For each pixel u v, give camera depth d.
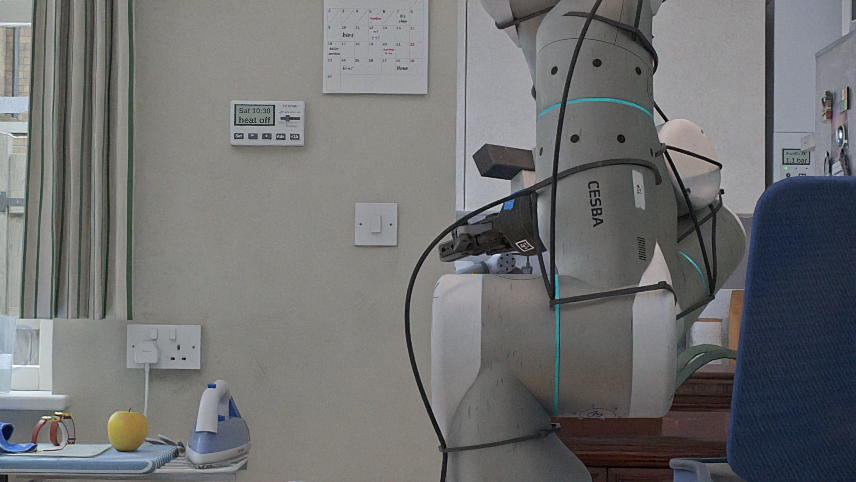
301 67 3.563
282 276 3.552
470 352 1.432
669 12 5.893
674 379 1.438
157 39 3.568
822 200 1.213
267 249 3.554
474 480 1.438
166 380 3.549
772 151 5.922
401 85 3.551
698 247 1.834
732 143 5.880
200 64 3.565
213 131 3.561
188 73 3.565
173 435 3.546
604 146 1.495
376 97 3.560
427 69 3.560
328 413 3.544
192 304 3.553
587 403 1.447
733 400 1.295
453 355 1.433
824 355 1.273
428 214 3.552
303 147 3.559
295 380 3.546
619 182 1.486
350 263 3.551
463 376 1.437
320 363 3.547
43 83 3.471
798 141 5.897
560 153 1.506
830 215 1.218
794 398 1.291
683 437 3.783
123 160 3.437
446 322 1.437
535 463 1.429
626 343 1.425
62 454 3.216
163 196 3.559
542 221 1.508
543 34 1.567
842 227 1.223
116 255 3.434
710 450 3.771
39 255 3.445
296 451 3.543
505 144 5.887
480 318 1.436
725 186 5.876
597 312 1.435
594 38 1.532
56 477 3.210
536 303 1.441
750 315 1.257
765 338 1.266
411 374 3.544
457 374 1.436
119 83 3.434
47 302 3.412
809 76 5.903
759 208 1.217
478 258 6.198
